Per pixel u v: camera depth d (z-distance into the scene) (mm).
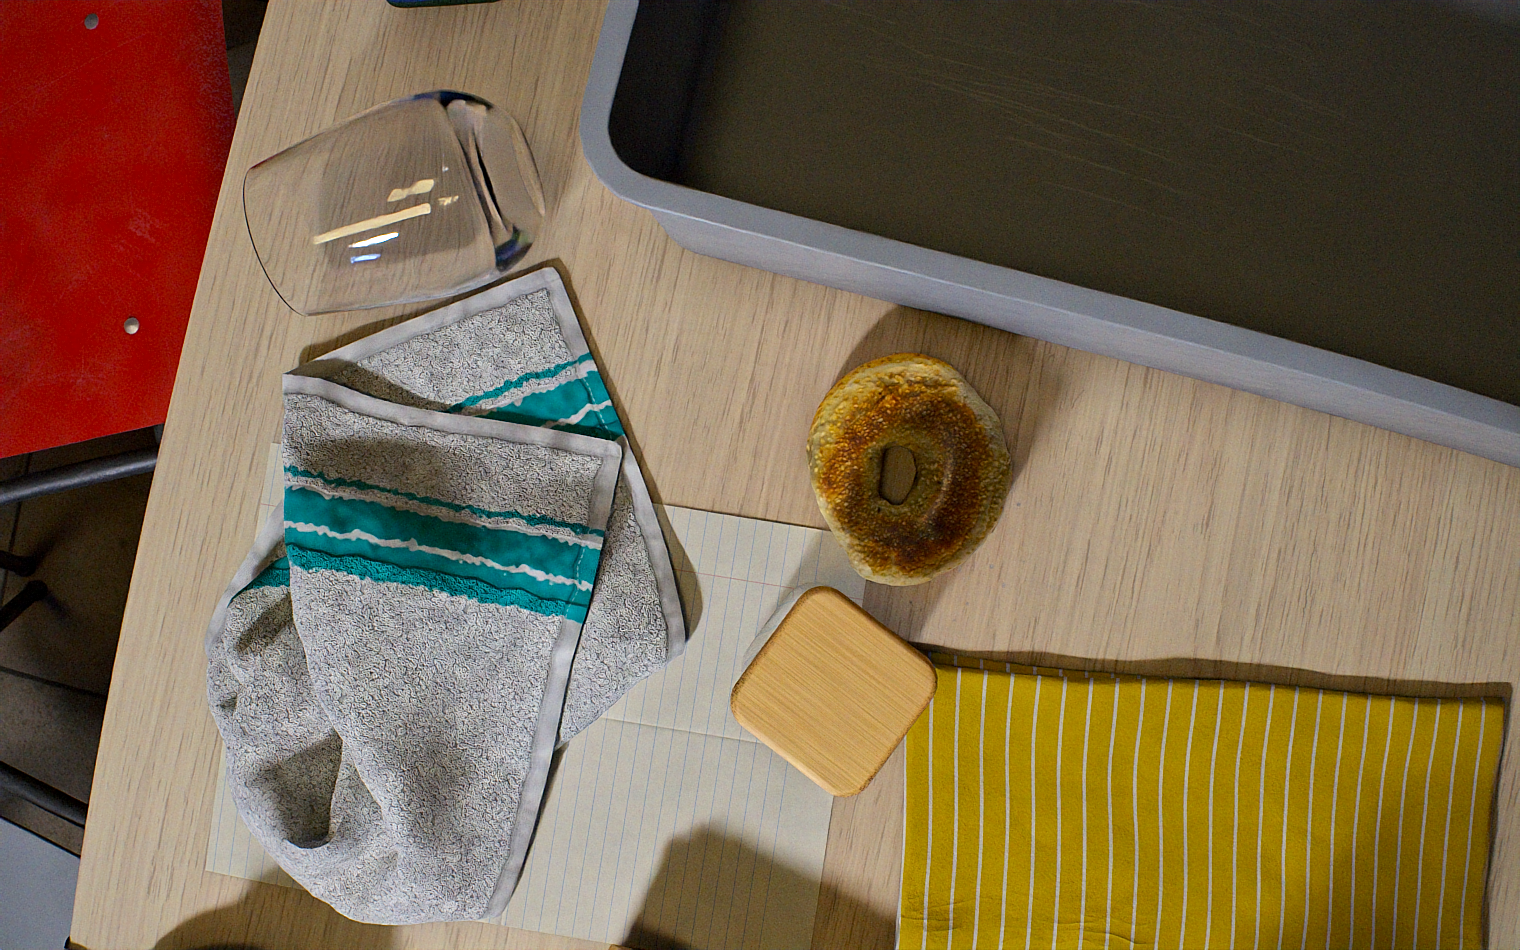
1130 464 586
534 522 561
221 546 587
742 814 580
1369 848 575
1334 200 585
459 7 595
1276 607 583
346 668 534
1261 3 589
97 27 884
